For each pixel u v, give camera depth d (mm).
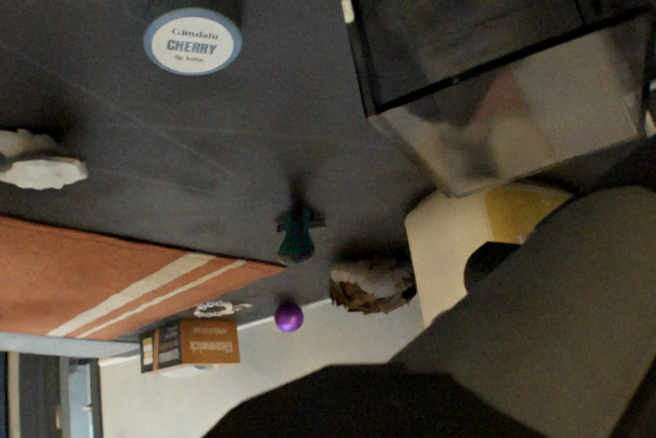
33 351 878
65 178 231
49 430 1849
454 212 338
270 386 774
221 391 859
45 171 212
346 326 692
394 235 462
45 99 203
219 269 479
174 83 212
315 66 217
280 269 506
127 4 163
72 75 193
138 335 809
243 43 195
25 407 1806
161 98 221
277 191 337
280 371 765
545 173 367
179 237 394
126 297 541
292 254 251
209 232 392
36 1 150
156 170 285
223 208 351
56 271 423
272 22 186
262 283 566
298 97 238
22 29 161
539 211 348
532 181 377
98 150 253
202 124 247
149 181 296
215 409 862
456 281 328
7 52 170
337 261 519
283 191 338
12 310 550
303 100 241
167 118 237
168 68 180
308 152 292
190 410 917
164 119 238
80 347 864
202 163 286
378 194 365
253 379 805
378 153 304
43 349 860
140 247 393
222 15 160
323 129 269
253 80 220
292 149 286
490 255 147
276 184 326
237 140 268
